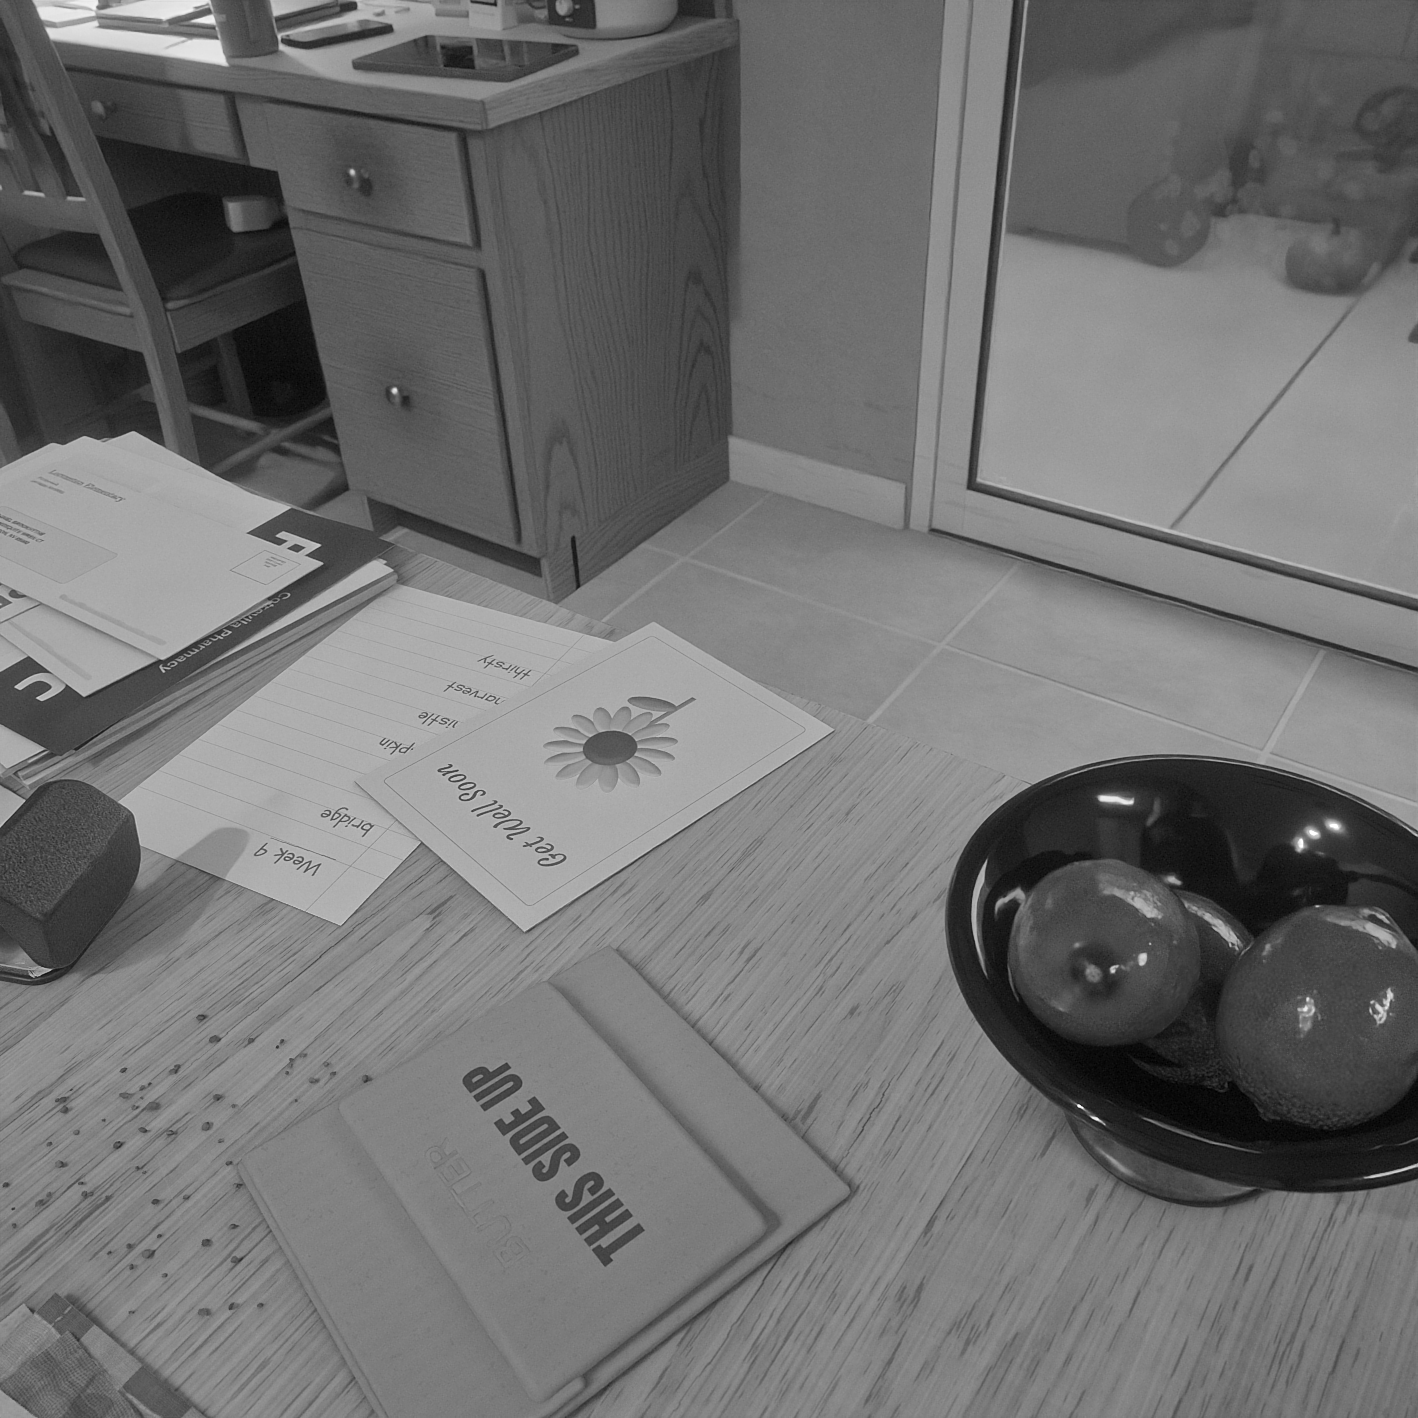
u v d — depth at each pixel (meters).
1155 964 0.340
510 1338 0.371
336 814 0.570
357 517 2.336
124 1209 0.422
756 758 0.589
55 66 1.704
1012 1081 0.449
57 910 0.479
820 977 0.488
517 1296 0.381
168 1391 0.374
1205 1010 0.380
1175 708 1.816
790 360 2.192
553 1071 0.443
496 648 0.667
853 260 2.025
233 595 0.686
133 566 0.713
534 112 1.648
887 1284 0.393
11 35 1.665
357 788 0.583
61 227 1.886
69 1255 0.410
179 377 2.005
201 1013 0.485
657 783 0.577
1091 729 1.787
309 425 2.250
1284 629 1.954
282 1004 0.487
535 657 0.660
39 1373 0.378
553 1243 0.394
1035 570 2.114
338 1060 0.466
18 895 0.470
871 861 0.536
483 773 0.587
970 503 2.149
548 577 2.046
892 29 1.803
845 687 1.882
